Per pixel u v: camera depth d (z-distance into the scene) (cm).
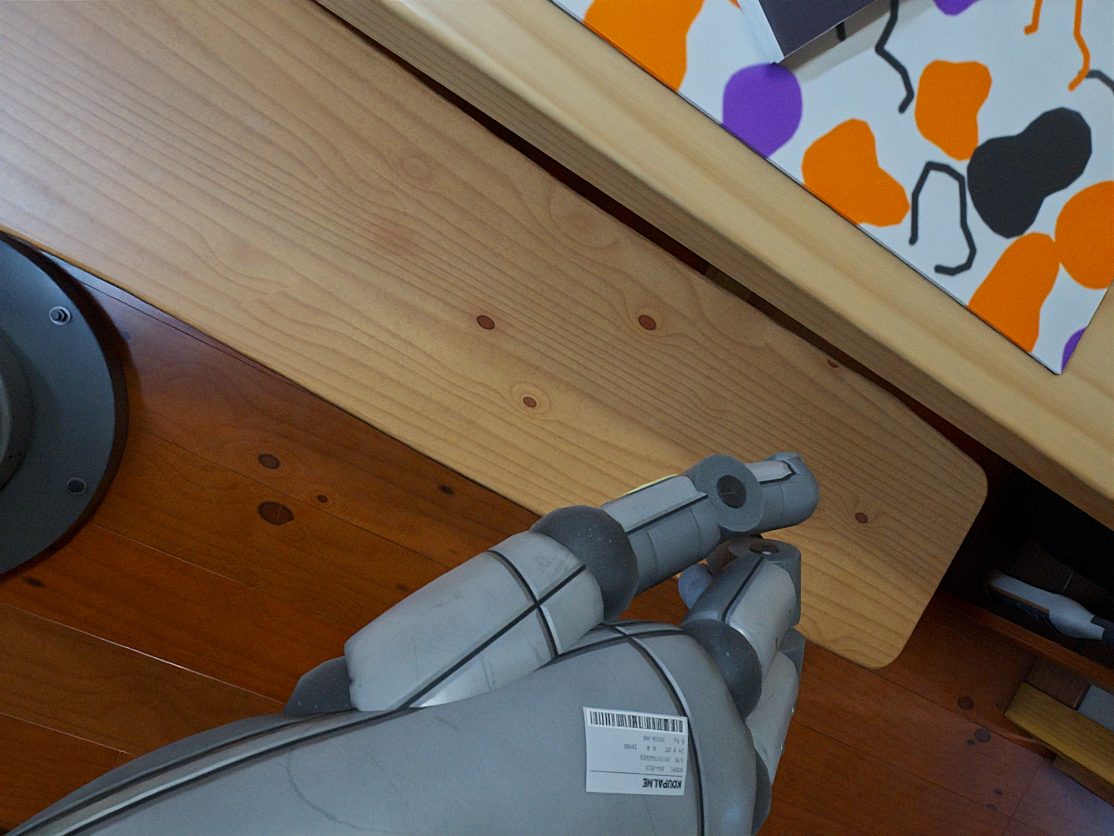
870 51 30.2
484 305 58.1
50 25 48.1
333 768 6.8
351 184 54.2
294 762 6.9
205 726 101.6
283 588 101.5
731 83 28.9
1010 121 32.4
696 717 8.7
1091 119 33.5
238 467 97.6
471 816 6.9
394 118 54.3
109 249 50.8
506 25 26.7
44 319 85.3
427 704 7.8
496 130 99.7
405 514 104.4
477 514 107.1
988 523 122.4
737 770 9.0
